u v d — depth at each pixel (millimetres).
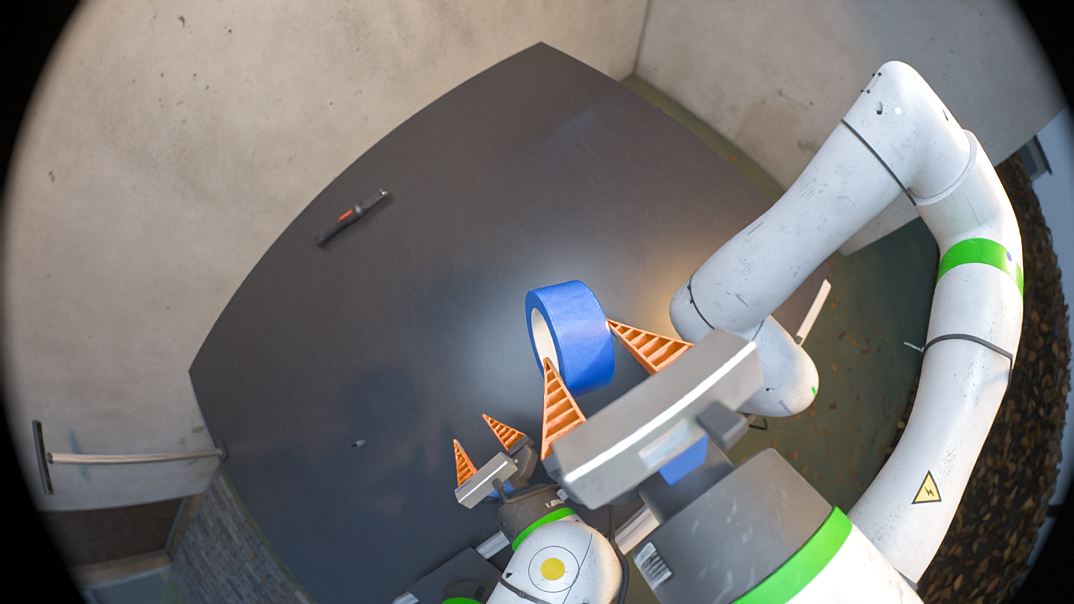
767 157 1642
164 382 674
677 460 119
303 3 419
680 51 1517
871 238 1296
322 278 743
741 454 1333
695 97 1736
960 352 101
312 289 736
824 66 892
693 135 840
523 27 1049
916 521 72
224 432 624
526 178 800
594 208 775
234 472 591
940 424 97
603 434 111
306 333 706
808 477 1262
